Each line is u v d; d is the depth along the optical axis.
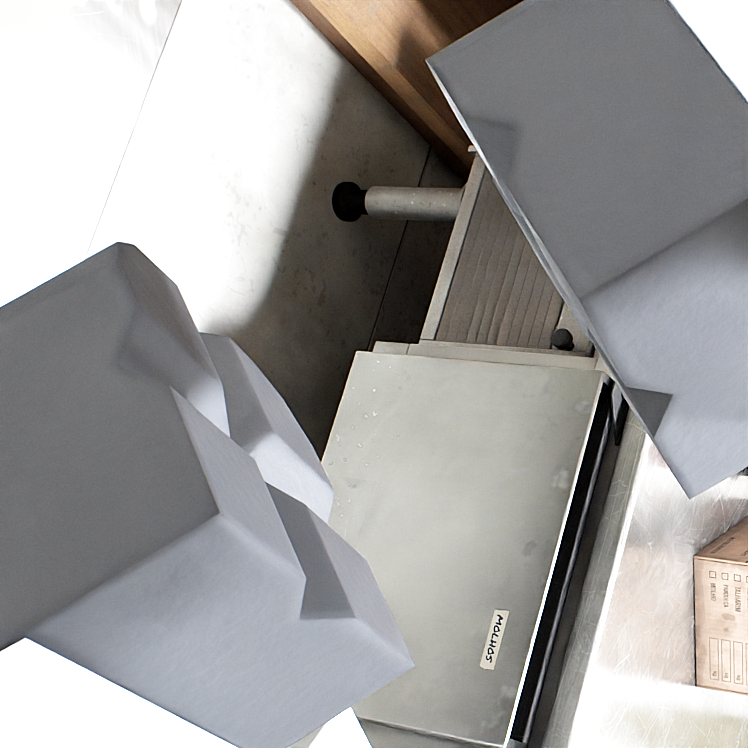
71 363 0.055
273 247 2.076
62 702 0.052
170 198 1.888
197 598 0.054
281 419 0.069
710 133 0.053
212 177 1.952
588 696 1.631
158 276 0.062
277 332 2.104
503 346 1.923
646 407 0.061
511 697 1.600
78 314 0.056
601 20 0.057
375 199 2.155
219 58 1.940
